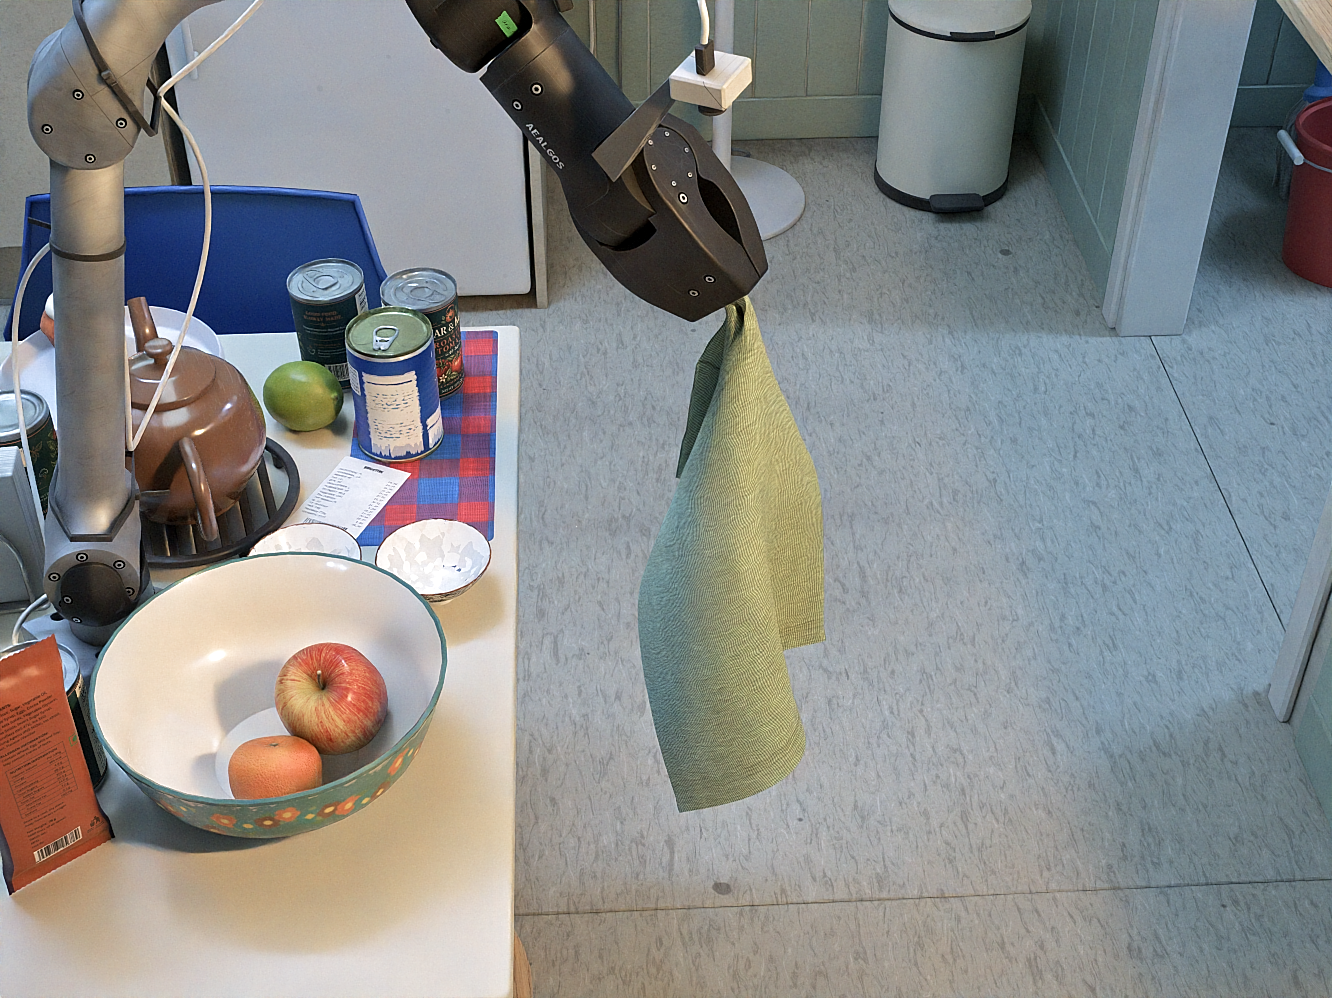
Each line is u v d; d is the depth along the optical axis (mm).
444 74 2742
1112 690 2356
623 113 1119
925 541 2585
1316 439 2767
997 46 3090
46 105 1057
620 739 2291
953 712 2326
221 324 1859
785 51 3384
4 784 1112
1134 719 2316
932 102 3155
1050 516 2627
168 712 1273
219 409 1397
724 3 3052
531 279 3119
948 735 2295
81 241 1135
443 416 1588
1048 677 2374
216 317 1855
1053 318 3023
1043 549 2571
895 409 2828
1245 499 2656
